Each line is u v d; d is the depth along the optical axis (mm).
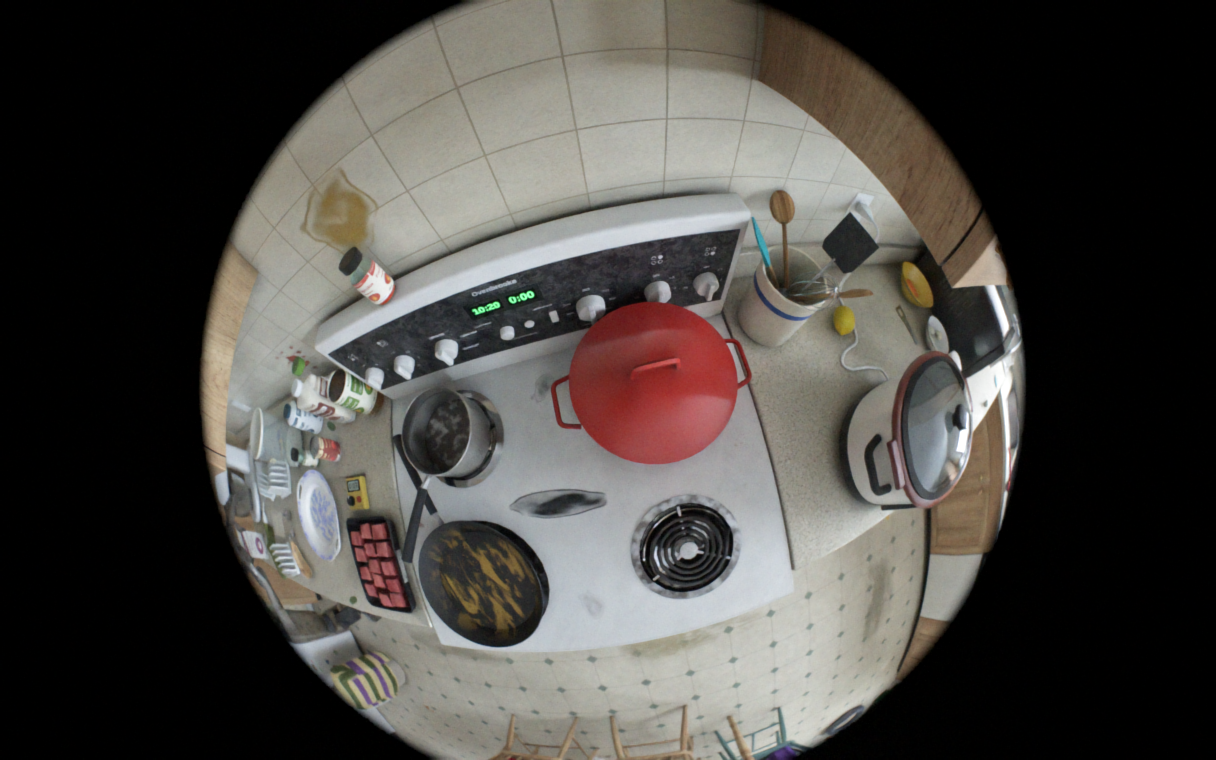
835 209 448
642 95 239
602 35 150
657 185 385
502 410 597
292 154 99
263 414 557
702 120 278
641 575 494
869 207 428
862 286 620
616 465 555
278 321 329
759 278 471
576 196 380
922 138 58
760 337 568
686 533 548
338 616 594
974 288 332
